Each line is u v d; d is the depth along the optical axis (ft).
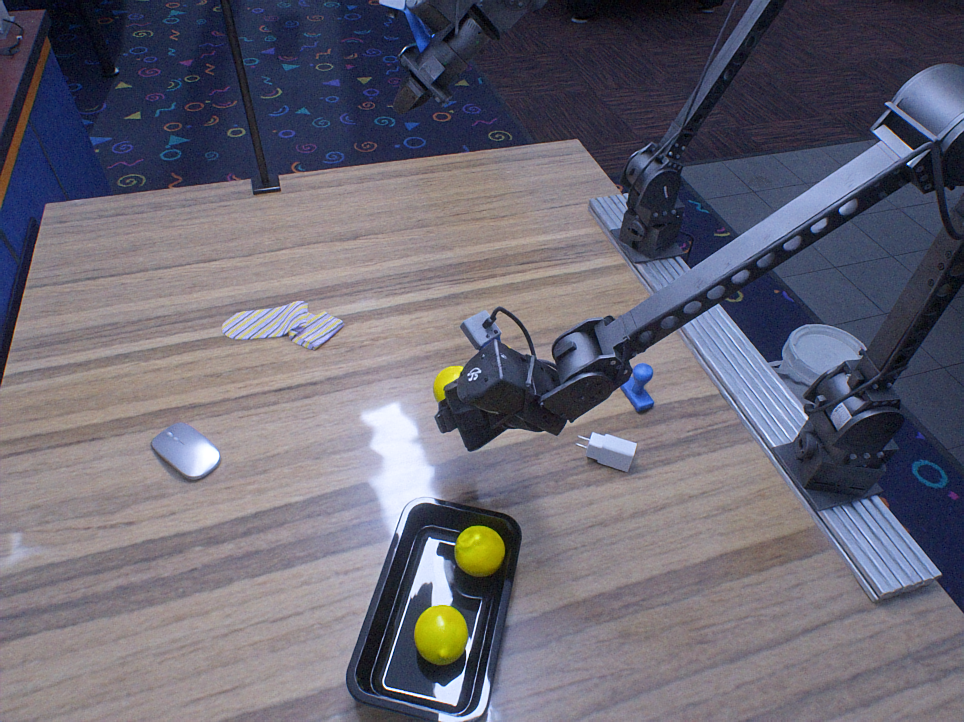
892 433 2.698
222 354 3.655
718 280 1.989
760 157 11.302
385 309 3.960
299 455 3.211
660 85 13.153
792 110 12.600
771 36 15.213
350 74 12.965
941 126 1.729
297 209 4.645
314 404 3.434
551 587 2.795
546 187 4.966
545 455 3.265
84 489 3.036
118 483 3.065
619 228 4.427
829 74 13.840
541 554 2.898
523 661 2.582
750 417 3.375
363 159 10.765
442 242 4.443
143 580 2.749
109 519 2.936
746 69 13.858
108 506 2.981
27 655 2.528
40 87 6.576
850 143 11.772
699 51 14.436
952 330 8.412
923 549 6.244
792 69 13.948
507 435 3.342
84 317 3.816
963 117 1.685
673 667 2.588
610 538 2.964
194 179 10.167
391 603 2.660
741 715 2.477
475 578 2.807
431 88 2.962
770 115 12.419
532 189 4.940
